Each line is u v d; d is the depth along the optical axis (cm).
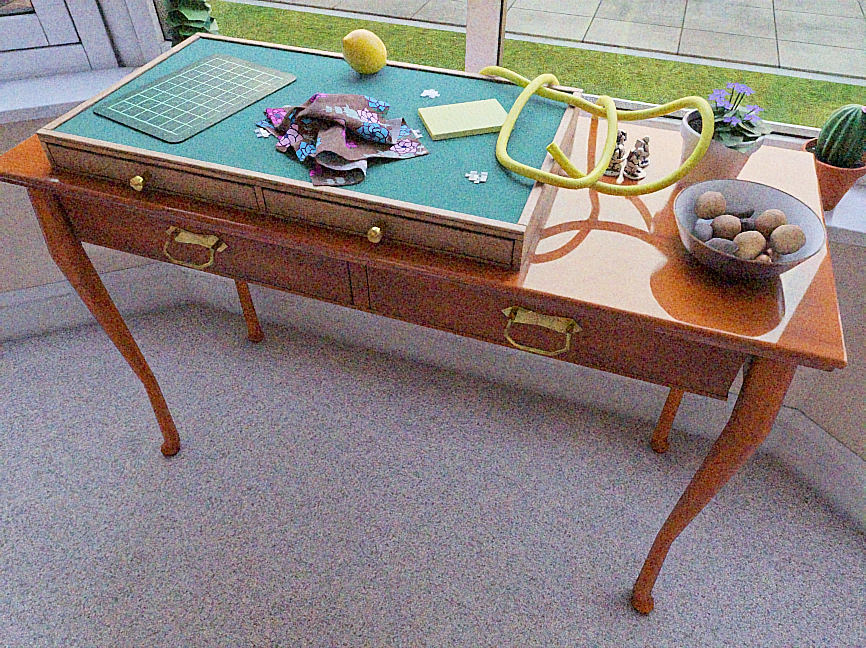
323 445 139.6
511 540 124.0
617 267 71.5
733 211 72.8
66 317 162.1
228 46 103.4
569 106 87.7
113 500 129.8
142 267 160.8
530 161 78.1
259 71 95.9
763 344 63.3
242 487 132.1
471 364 151.0
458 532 125.1
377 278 80.0
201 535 124.5
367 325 154.0
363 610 114.4
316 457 137.4
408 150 79.6
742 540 124.2
